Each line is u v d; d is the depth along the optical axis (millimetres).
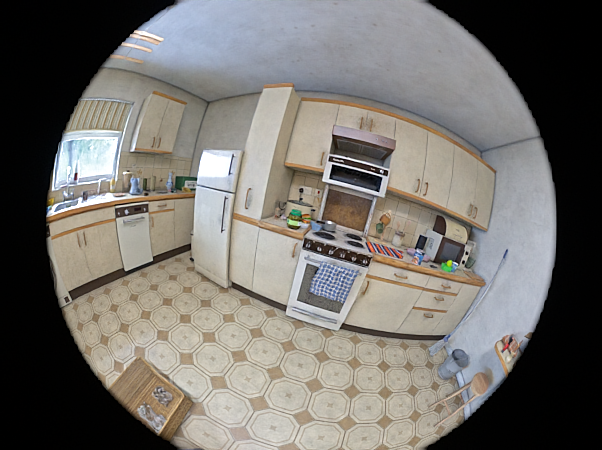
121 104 542
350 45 628
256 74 1233
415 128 1061
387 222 1368
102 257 639
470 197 986
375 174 1203
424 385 558
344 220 1650
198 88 1401
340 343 1194
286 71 1163
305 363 941
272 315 1419
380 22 279
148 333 636
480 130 699
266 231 1335
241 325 1185
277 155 1274
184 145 1897
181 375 492
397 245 1450
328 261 1197
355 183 1292
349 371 880
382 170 1153
